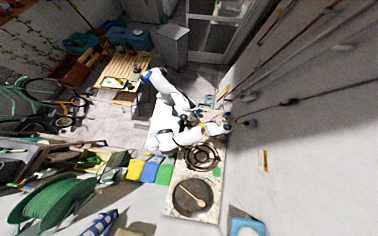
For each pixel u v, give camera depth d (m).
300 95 0.449
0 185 0.820
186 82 2.273
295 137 0.426
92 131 1.841
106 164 1.317
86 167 1.345
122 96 1.622
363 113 0.276
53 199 0.602
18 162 0.886
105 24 2.610
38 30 1.643
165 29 1.607
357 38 0.323
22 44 1.425
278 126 0.516
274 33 0.740
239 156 0.774
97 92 2.136
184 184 0.889
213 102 2.104
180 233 0.700
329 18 0.415
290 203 0.384
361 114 0.278
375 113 0.258
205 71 2.399
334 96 0.341
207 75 2.357
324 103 0.362
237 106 1.021
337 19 0.387
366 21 0.313
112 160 1.420
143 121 1.928
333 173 0.300
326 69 0.381
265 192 0.494
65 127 1.765
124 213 0.788
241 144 0.789
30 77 1.685
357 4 0.343
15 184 0.880
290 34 0.592
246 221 0.457
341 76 0.336
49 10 1.700
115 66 1.507
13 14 1.398
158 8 2.654
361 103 0.283
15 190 0.845
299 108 0.440
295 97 0.469
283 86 0.548
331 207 0.288
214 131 0.707
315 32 0.456
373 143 0.250
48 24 1.728
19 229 0.570
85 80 2.239
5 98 1.509
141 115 1.970
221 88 1.817
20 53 1.536
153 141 0.585
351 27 0.343
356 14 0.339
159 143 0.561
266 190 0.491
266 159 0.533
